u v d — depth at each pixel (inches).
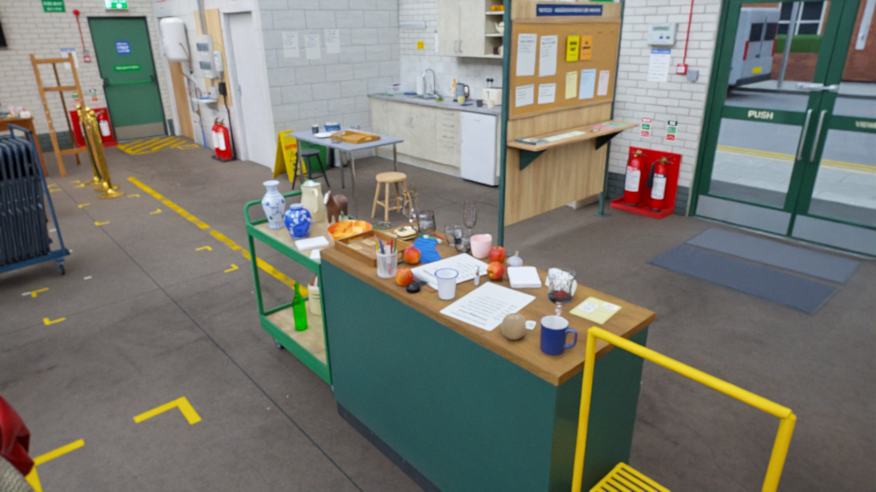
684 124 208.18
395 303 82.61
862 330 136.17
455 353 74.50
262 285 165.80
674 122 210.56
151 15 372.72
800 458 97.01
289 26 272.47
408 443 90.69
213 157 326.71
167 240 202.49
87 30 351.35
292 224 113.03
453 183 268.01
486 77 274.48
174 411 111.89
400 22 312.81
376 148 326.21
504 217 179.51
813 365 122.84
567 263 176.99
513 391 67.53
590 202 234.50
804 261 174.66
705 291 157.12
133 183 278.40
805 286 158.43
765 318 142.42
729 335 135.08
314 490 92.22
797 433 102.86
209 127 348.44
